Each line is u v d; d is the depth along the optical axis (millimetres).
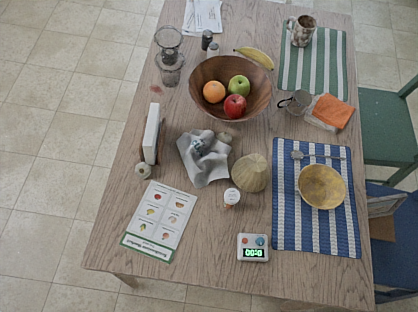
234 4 1442
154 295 1565
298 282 931
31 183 1758
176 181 1036
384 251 1301
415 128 2175
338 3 2692
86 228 1678
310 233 997
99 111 2004
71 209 1715
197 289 1595
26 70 2091
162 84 1205
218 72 1208
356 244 995
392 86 2328
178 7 1400
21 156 1823
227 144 1115
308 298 913
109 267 901
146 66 1237
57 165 1819
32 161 1815
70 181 1784
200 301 1572
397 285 1245
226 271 926
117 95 2070
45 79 2074
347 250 984
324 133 1174
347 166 1116
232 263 937
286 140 1143
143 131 1010
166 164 1060
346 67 1330
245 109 1132
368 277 955
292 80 1271
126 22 2367
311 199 1041
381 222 1352
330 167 1035
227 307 1571
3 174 1766
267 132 1153
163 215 979
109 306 1525
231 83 1157
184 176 1046
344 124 1165
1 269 1553
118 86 2103
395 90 2313
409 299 1668
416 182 1987
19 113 1945
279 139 1142
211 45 1208
